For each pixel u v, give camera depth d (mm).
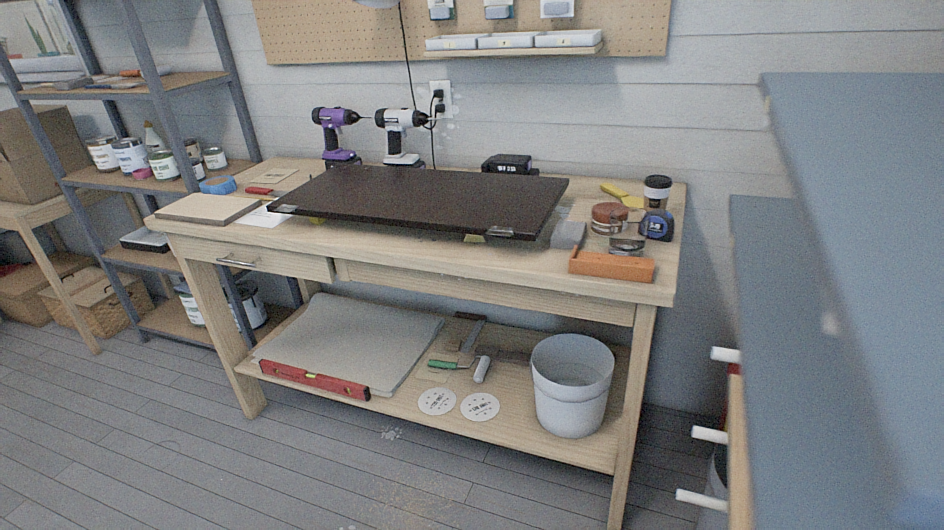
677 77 1295
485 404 1583
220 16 1722
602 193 1398
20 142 2012
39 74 2277
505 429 1492
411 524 1539
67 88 1738
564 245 1134
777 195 1348
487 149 1606
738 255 658
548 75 1416
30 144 2046
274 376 1774
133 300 2614
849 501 355
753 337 516
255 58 1767
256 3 1624
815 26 1133
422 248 1196
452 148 1652
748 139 1307
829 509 351
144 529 1585
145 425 1981
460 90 1541
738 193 1384
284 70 1745
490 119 1550
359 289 2175
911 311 236
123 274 2660
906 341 219
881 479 180
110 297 2496
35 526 1620
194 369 2261
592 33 1282
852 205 337
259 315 2265
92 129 2316
